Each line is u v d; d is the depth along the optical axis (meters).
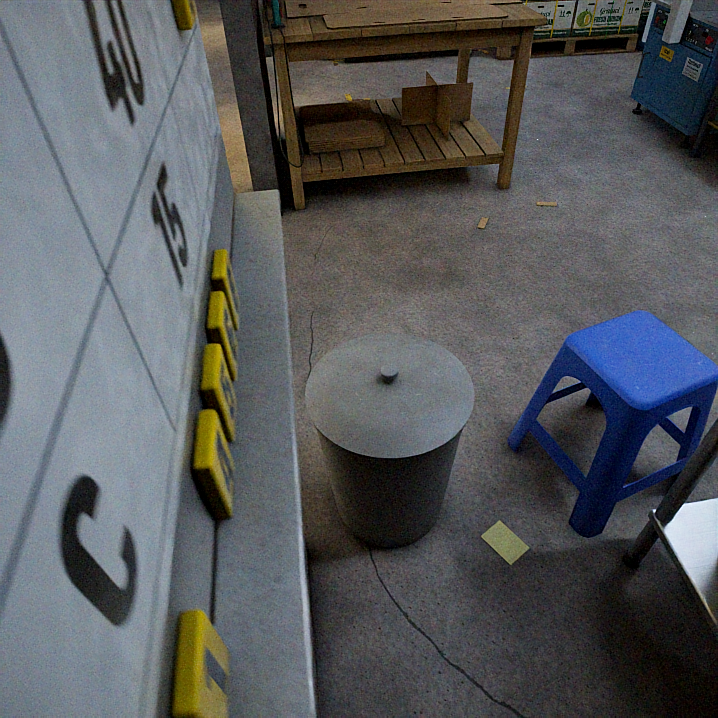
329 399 1.155
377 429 1.092
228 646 0.295
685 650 1.210
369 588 1.344
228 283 0.451
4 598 0.122
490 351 1.942
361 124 2.843
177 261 0.333
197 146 0.451
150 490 0.233
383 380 1.175
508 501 1.506
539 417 1.717
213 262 0.452
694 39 2.872
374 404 1.132
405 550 1.413
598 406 1.741
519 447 1.636
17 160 0.153
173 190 0.345
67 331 0.173
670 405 1.192
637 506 1.478
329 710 1.153
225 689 0.266
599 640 1.235
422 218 2.627
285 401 0.423
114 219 0.229
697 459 1.045
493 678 1.187
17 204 0.151
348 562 1.394
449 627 1.270
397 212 2.677
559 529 1.439
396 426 1.093
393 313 2.113
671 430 1.486
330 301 2.181
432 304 2.145
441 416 1.115
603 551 1.390
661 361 1.252
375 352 1.247
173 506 0.262
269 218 0.629
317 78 4.252
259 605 0.311
